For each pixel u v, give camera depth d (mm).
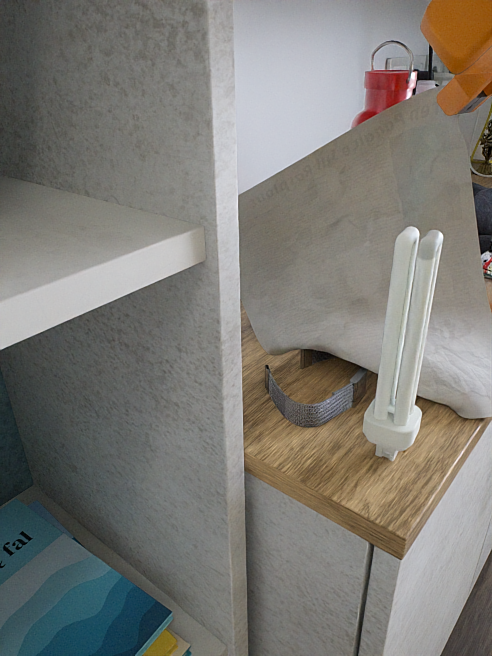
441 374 412
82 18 257
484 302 464
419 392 413
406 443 347
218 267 265
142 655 401
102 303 224
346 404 415
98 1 246
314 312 457
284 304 473
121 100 262
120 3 238
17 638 405
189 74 229
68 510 548
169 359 323
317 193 412
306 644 432
